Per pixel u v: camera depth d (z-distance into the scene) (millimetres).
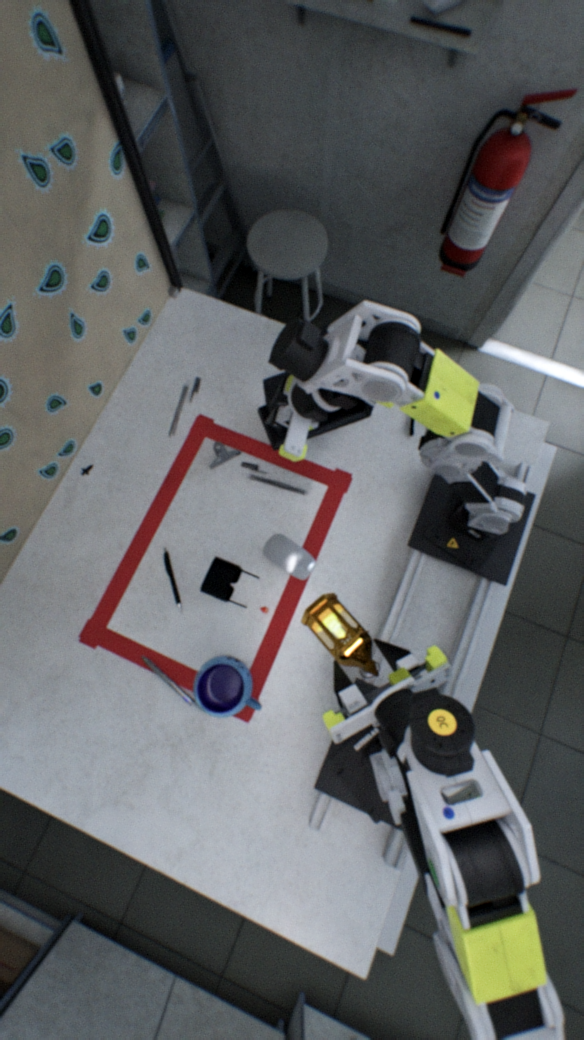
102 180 712
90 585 872
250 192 1752
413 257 1727
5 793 1614
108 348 895
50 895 1537
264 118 1466
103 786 788
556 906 1512
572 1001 1450
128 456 935
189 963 1487
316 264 1588
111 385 955
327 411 556
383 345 435
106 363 909
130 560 883
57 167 628
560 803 1585
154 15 1319
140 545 890
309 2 1022
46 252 667
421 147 1358
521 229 1464
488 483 669
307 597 862
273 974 1477
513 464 921
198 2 1245
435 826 357
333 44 1209
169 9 1246
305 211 1731
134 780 790
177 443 941
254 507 906
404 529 891
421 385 460
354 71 1248
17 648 846
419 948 1489
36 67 547
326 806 754
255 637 845
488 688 1678
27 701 823
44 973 1253
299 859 758
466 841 366
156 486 919
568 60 1057
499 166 1180
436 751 366
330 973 1476
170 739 805
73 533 897
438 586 864
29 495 850
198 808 778
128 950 1440
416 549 849
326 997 1461
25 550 890
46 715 817
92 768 795
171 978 1407
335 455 930
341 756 754
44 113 580
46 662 839
